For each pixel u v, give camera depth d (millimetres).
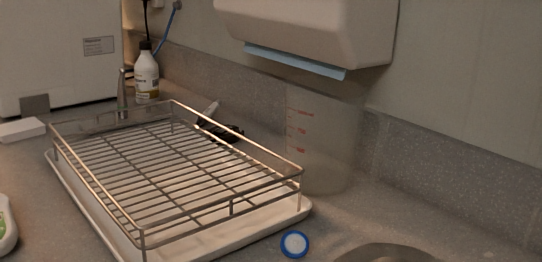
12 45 766
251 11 639
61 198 557
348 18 522
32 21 777
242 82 882
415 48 592
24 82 803
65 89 865
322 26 541
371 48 572
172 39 1111
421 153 598
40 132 751
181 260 454
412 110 618
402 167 628
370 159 672
